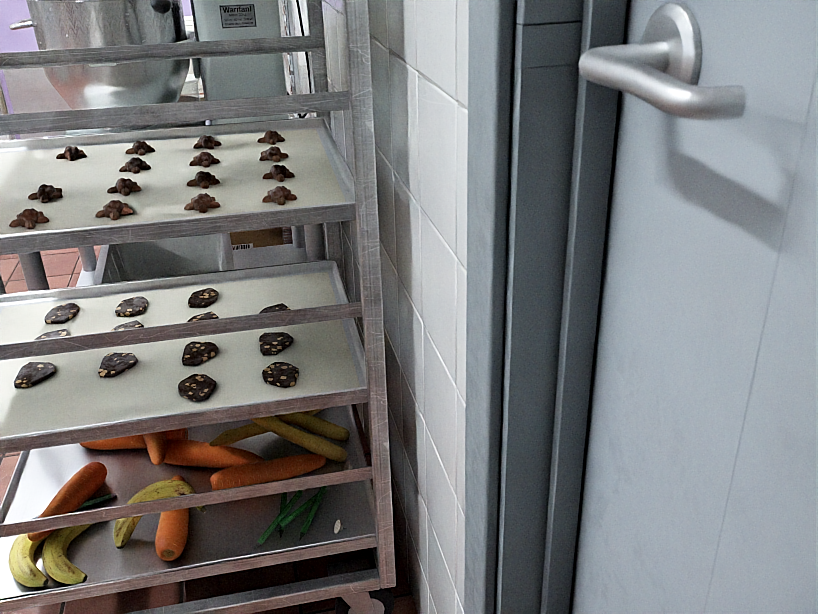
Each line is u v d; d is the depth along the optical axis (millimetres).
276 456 1427
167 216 981
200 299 1376
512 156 584
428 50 777
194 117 877
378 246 969
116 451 1452
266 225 952
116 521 1238
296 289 1417
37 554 1222
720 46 440
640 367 584
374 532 1247
